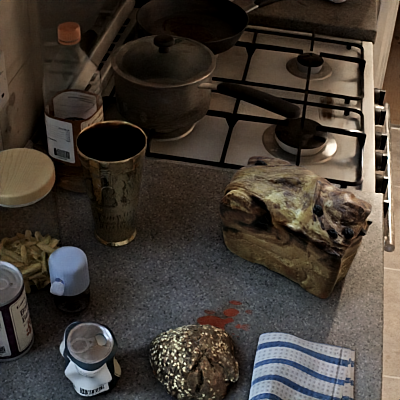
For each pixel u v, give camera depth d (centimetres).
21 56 116.4
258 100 118.0
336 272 96.8
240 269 105.8
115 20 153.1
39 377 89.4
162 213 114.2
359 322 99.0
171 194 117.7
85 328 86.3
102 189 99.7
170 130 136.8
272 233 100.0
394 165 278.3
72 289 93.7
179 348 89.3
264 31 166.5
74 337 85.3
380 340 96.7
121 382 89.7
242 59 158.9
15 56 113.8
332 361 92.9
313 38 159.6
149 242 109.1
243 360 93.3
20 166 92.7
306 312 100.1
